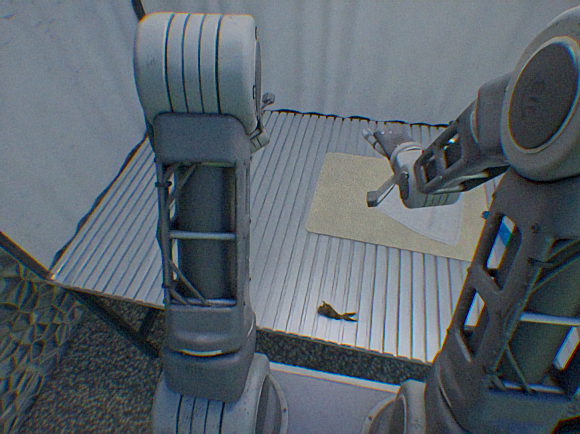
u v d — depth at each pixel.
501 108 0.265
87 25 1.001
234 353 0.339
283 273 0.941
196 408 0.357
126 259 0.996
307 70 1.247
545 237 0.202
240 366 0.338
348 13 1.069
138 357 1.612
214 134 0.280
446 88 1.175
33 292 1.428
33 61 0.853
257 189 1.141
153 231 1.055
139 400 1.495
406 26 1.051
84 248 1.029
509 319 0.230
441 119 1.286
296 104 1.378
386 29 1.080
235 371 0.334
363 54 1.159
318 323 0.849
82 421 1.454
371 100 1.285
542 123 0.193
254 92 0.274
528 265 0.214
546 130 0.190
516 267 0.222
